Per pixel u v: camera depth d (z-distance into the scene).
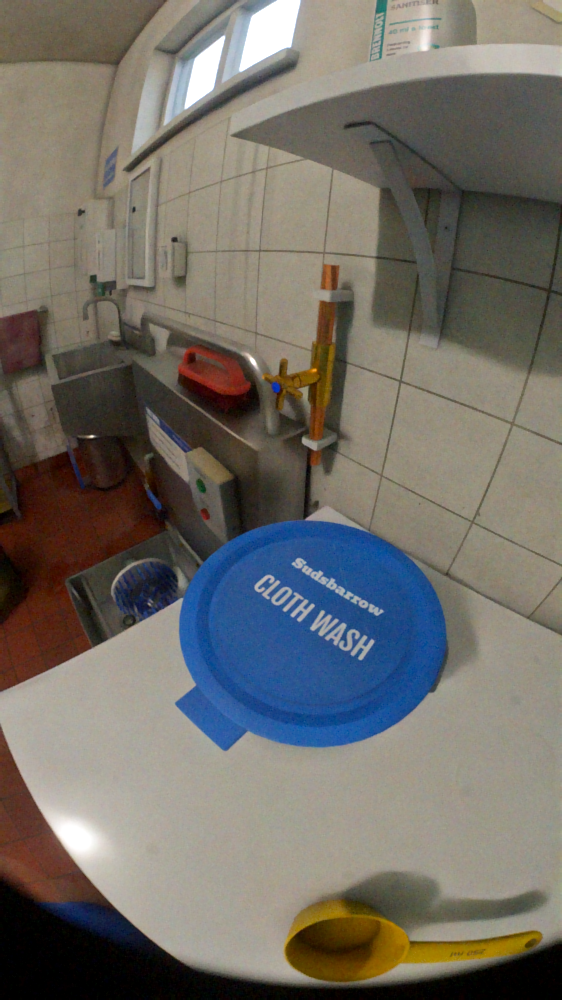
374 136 0.179
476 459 0.377
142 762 0.138
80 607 0.756
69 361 1.006
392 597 0.203
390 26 0.131
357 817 0.125
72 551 1.122
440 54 0.087
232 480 0.524
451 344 0.358
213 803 0.122
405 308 0.382
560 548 0.325
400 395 0.424
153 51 0.592
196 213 0.613
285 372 0.390
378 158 0.203
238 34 0.494
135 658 0.234
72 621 0.831
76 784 0.087
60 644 0.725
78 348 1.028
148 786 0.118
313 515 0.479
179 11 0.442
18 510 1.153
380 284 0.394
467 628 0.315
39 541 1.098
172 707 0.199
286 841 0.099
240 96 0.429
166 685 0.219
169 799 0.113
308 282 0.468
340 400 0.495
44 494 1.375
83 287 1.409
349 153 0.229
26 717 0.120
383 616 0.188
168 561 1.116
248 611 0.182
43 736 0.113
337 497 0.565
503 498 0.365
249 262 0.541
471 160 0.195
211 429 0.543
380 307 0.404
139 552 0.994
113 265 0.935
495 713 0.213
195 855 0.068
